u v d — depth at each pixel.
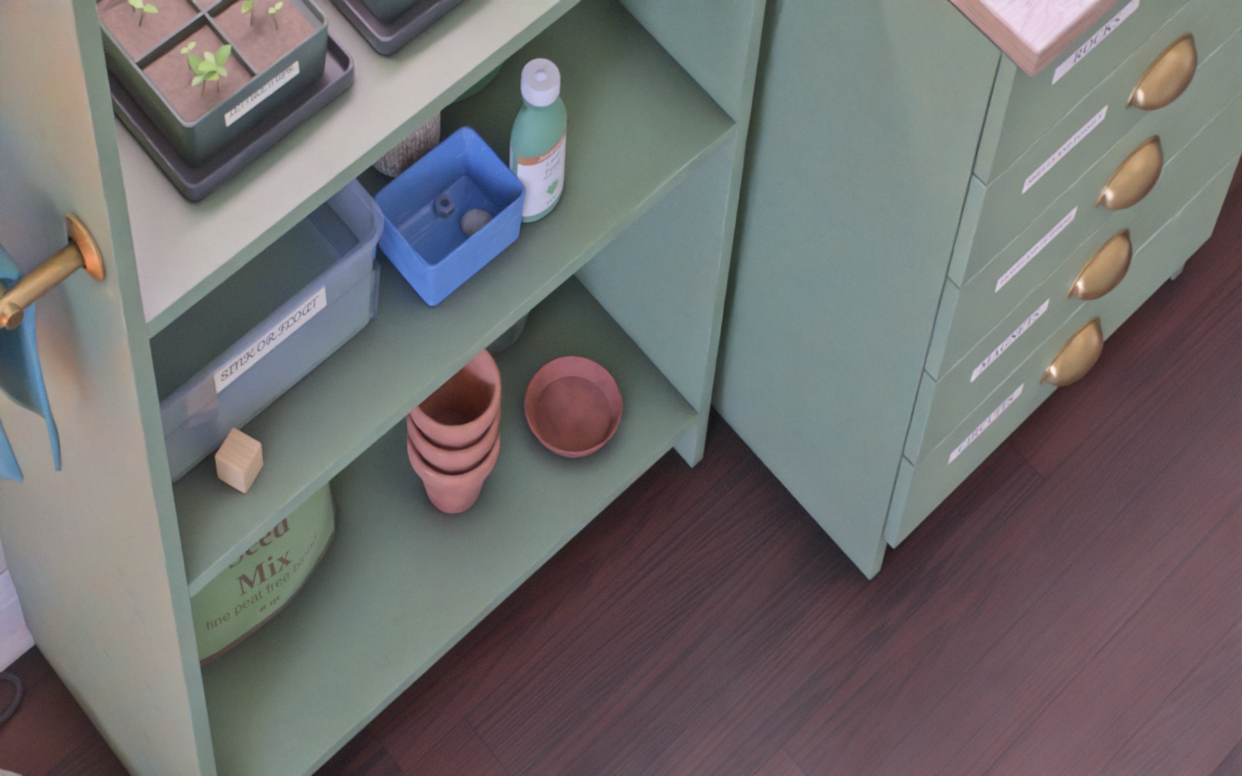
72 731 2.542
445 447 2.474
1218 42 2.421
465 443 2.469
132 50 1.819
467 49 1.897
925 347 2.362
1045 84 2.117
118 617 2.207
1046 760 2.591
